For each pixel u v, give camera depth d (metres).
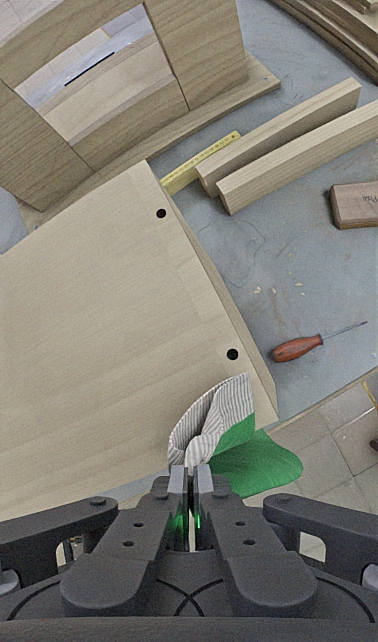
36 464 0.227
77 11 0.288
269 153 0.449
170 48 0.399
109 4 0.297
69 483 0.219
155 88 0.465
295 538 0.088
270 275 0.513
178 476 0.125
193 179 0.550
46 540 0.074
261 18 0.545
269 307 0.510
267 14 0.543
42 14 0.274
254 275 0.519
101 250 0.224
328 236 0.495
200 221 0.545
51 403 0.226
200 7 0.348
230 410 0.175
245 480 0.196
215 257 0.535
